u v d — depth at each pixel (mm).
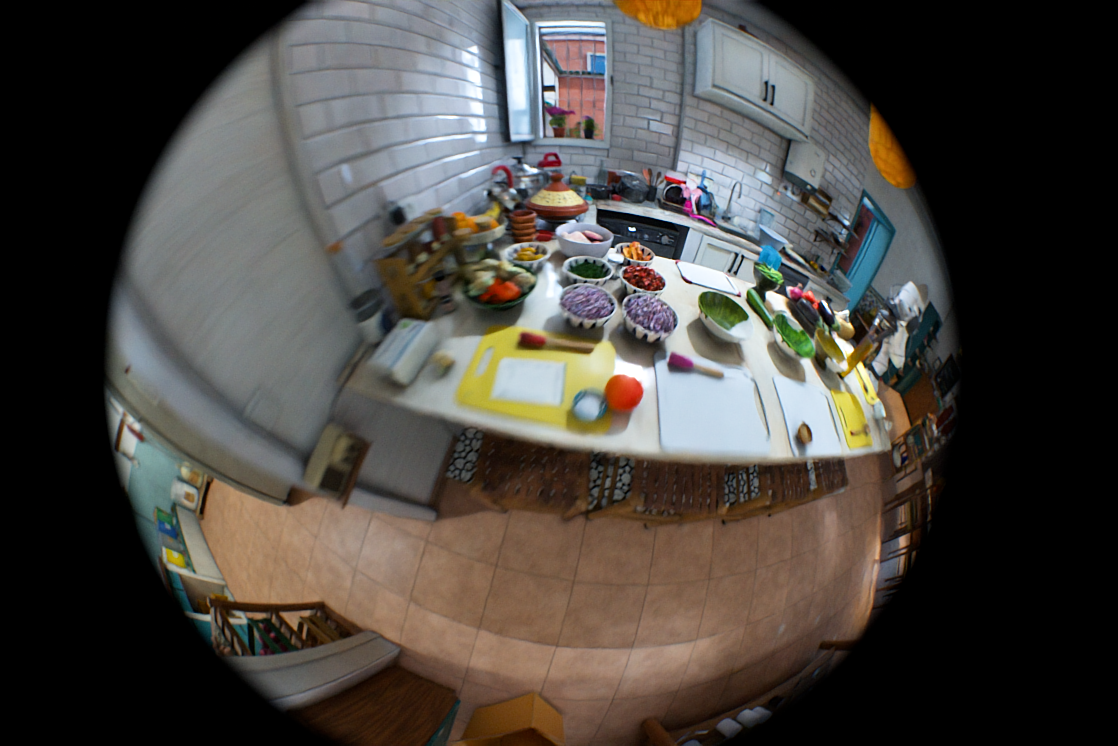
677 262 831
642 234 1450
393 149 470
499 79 789
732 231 1385
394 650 538
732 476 1132
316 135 228
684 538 966
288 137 170
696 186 1215
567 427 451
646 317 524
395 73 283
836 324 455
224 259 168
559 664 585
